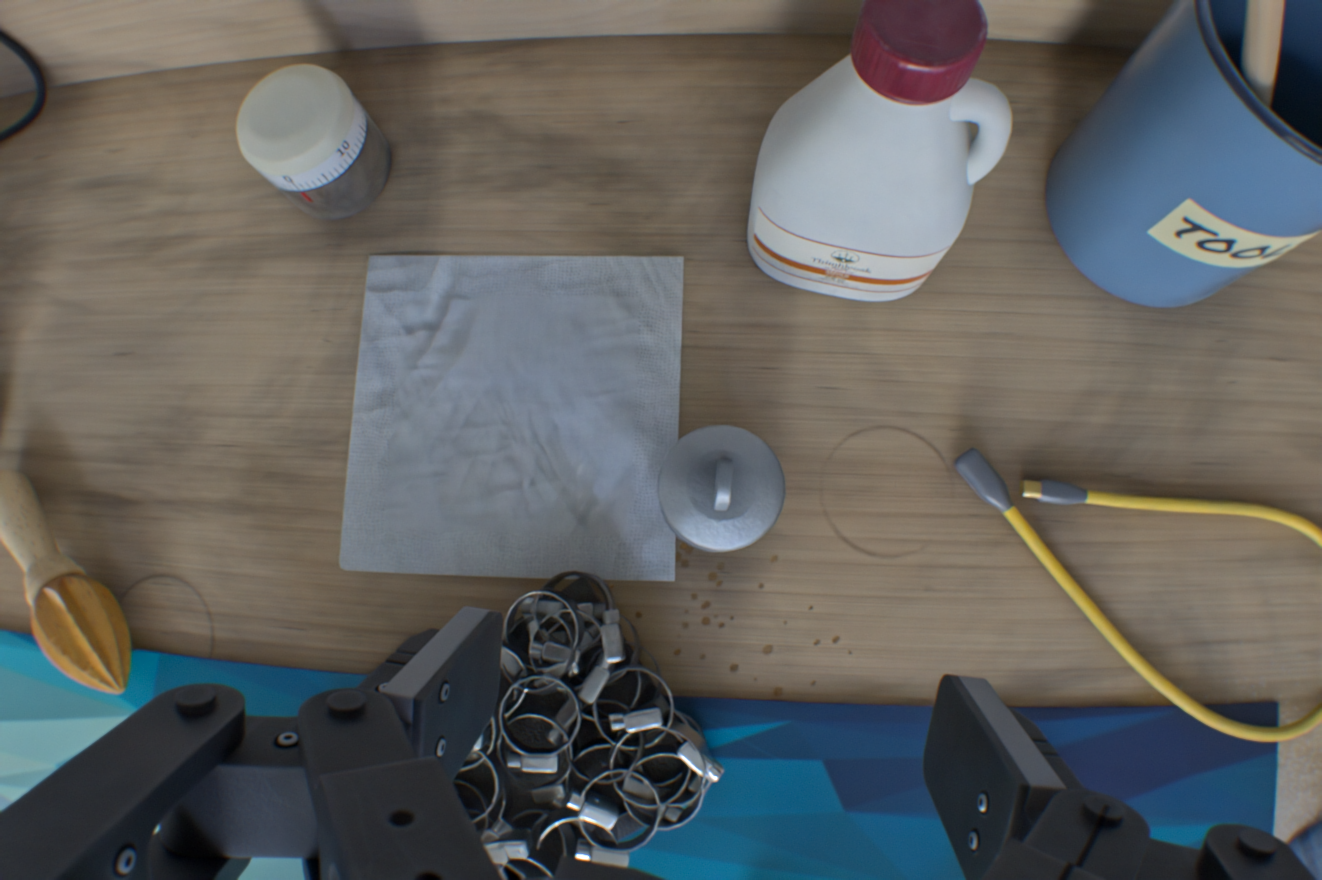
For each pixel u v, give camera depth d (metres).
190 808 0.083
